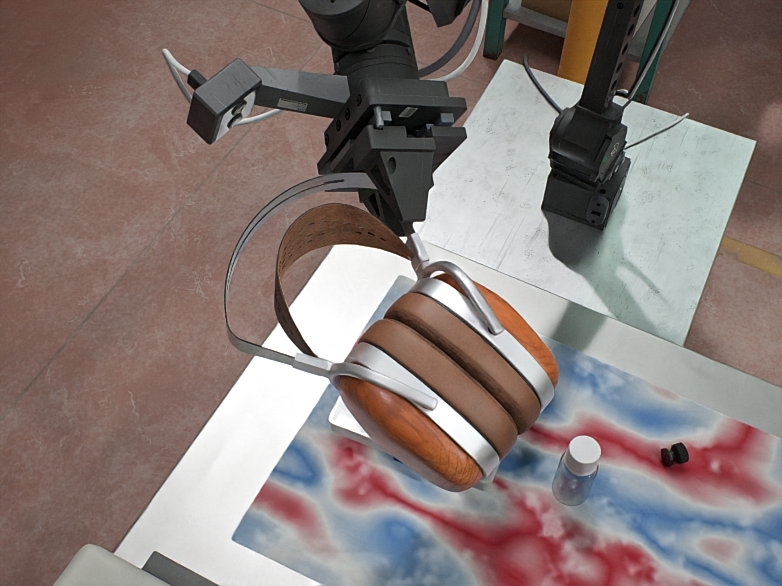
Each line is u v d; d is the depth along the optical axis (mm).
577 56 2200
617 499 1000
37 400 2021
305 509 986
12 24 2692
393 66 678
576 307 1139
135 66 2607
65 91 2546
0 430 1979
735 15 2787
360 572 950
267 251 2259
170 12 2737
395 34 688
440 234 1441
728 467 1023
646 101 2541
